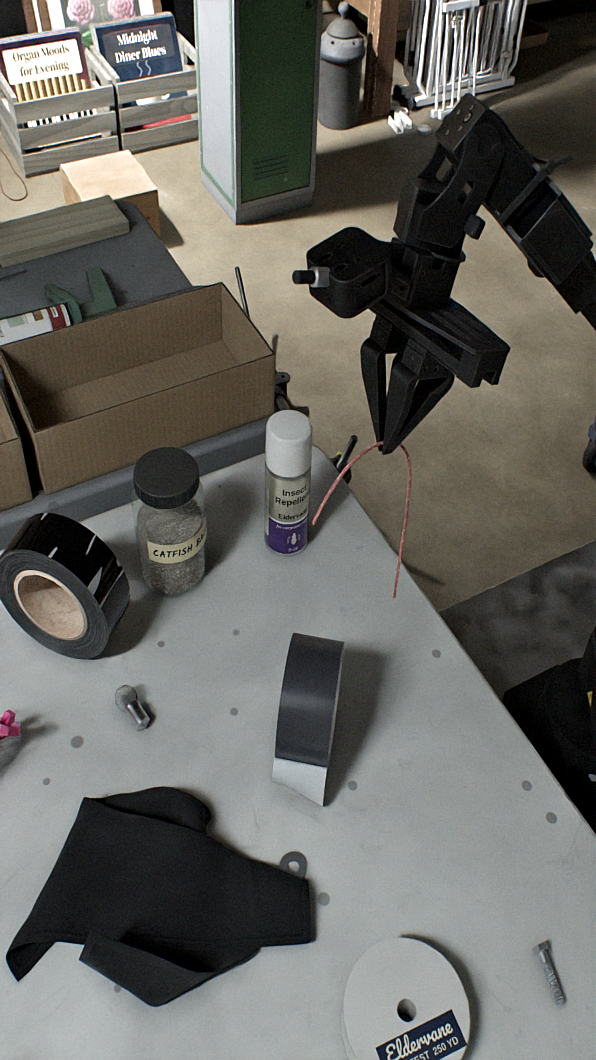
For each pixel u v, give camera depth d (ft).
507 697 3.642
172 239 9.725
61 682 3.095
